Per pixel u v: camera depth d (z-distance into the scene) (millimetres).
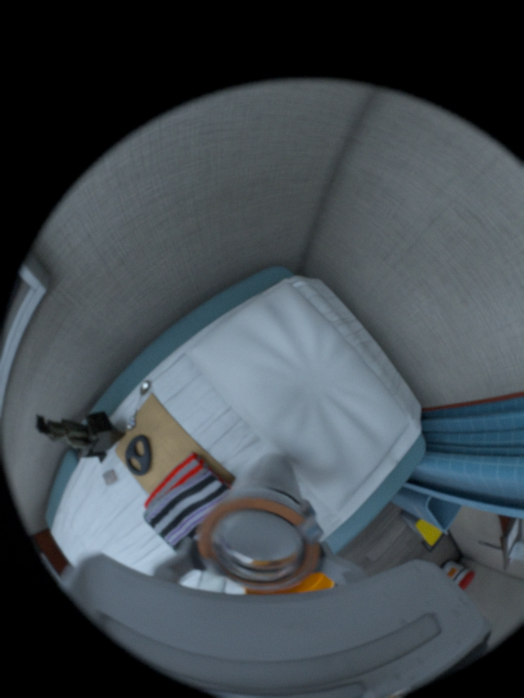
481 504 309
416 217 233
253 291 382
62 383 166
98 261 113
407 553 1198
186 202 157
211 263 335
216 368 289
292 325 308
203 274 347
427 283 332
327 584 209
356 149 160
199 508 263
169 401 306
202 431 315
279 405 287
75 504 170
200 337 338
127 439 266
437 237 235
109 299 188
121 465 254
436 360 452
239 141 90
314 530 83
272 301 323
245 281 383
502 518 462
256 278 390
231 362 282
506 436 319
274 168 181
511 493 242
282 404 288
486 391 355
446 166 91
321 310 409
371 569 1105
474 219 145
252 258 416
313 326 313
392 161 150
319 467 294
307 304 333
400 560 1173
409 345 502
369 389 322
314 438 292
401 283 387
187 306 397
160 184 92
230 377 285
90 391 272
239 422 335
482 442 399
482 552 872
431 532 1028
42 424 70
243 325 297
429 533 1022
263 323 294
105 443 215
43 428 70
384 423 325
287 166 187
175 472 274
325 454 290
